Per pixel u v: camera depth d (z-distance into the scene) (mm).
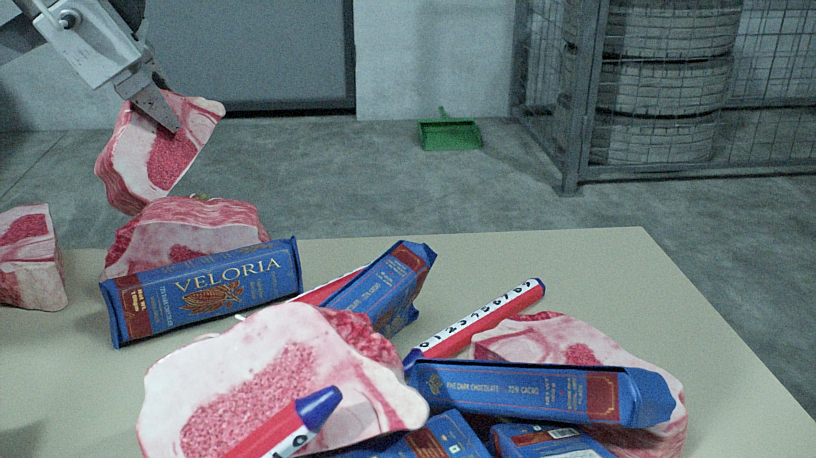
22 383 361
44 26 390
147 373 260
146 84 429
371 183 2475
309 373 258
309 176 2532
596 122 2545
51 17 348
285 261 419
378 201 2338
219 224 425
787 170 2599
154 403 257
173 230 415
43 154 2725
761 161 2431
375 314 331
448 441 282
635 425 250
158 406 256
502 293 441
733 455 318
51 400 349
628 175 2550
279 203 2321
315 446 251
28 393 354
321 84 3042
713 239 2098
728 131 3001
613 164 2397
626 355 335
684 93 2419
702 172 2579
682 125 2346
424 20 2948
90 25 396
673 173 2569
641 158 2520
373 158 2697
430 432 283
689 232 2140
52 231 450
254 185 2456
